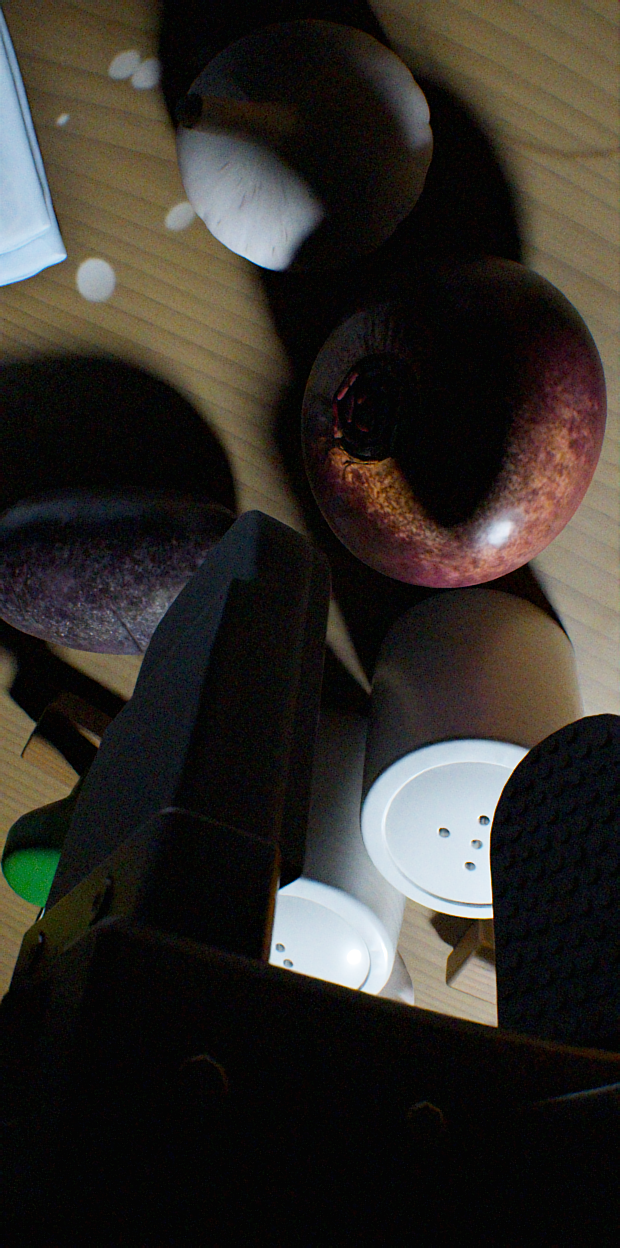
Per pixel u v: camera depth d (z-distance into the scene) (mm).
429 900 187
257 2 173
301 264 178
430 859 178
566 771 128
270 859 64
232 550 95
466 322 149
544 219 185
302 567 89
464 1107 55
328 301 204
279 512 231
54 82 190
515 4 164
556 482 152
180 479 233
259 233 171
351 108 150
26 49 187
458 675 188
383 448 152
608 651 230
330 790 220
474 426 148
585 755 125
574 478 154
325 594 90
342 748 237
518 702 178
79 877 81
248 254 180
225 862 62
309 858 198
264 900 62
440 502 155
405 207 170
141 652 218
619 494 210
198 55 181
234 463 228
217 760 68
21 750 291
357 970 200
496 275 153
